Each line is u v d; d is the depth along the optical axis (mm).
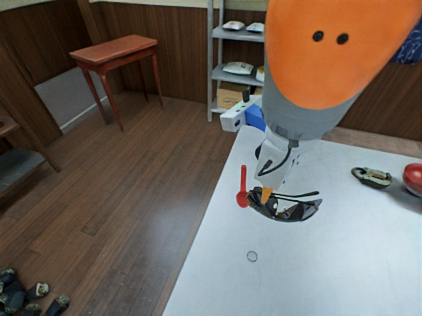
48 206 1567
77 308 1112
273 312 405
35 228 1440
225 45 2104
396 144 2080
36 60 2944
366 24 150
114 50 1836
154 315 1091
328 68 179
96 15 2233
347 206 577
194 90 2580
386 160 706
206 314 403
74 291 1169
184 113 2490
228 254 485
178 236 1401
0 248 1340
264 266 466
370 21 149
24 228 1440
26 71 2861
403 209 570
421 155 1965
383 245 499
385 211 566
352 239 510
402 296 424
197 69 2379
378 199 593
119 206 1568
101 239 1385
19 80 1713
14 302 1063
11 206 1566
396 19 147
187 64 2378
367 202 586
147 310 1106
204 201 1602
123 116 2446
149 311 1103
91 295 1155
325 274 454
